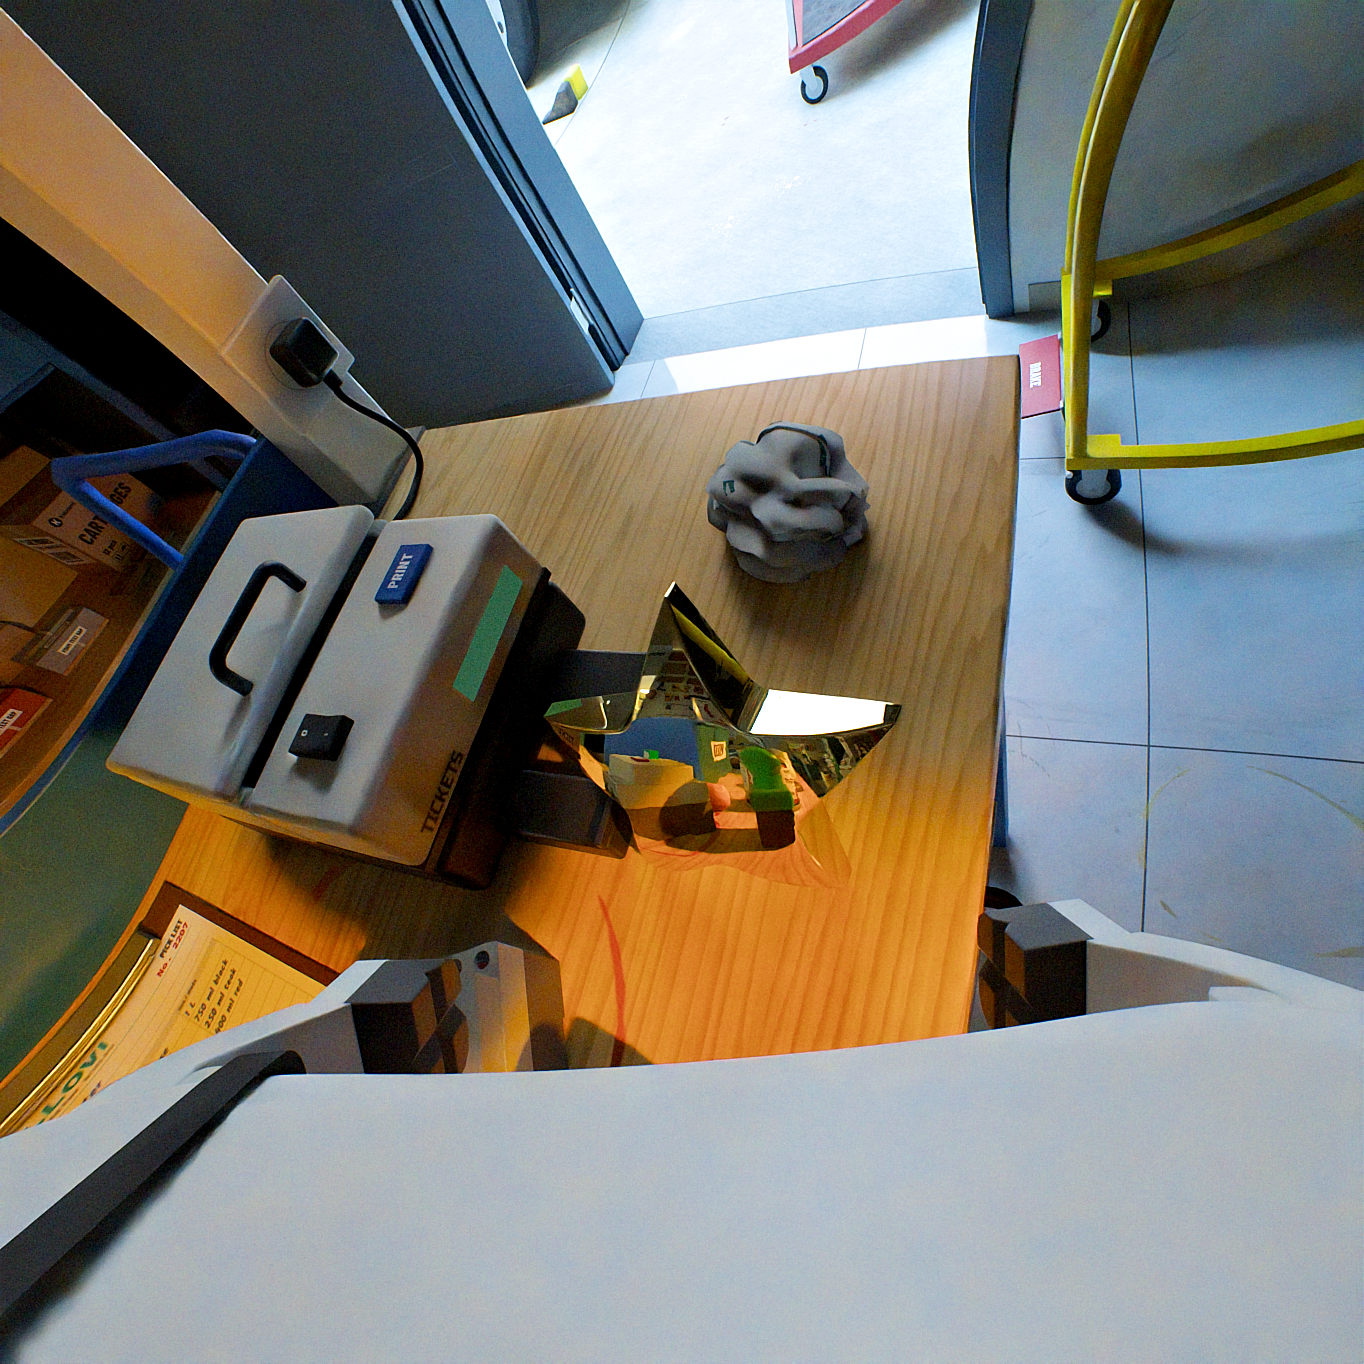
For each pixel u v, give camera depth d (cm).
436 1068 9.4
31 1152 5.4
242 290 47.6
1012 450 38.5
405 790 31.6
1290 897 91.5
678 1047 30.5
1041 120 127.3
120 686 46.7
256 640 36.2
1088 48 121.0
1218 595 113.3
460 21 145.2
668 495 47.1
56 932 44.8
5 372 175.3
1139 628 116.4
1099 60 121.7
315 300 182.4
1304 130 127.9
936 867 30.0
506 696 37.5
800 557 37.6
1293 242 137.9
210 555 52.0
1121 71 74.6
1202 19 119.5
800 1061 5.5
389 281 177.5
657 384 198.2
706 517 44.9
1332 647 103.5
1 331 175.8
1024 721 117.0
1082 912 9.5
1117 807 105.2
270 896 43.8
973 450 39.5
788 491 38.5
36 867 43.6
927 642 35.1
